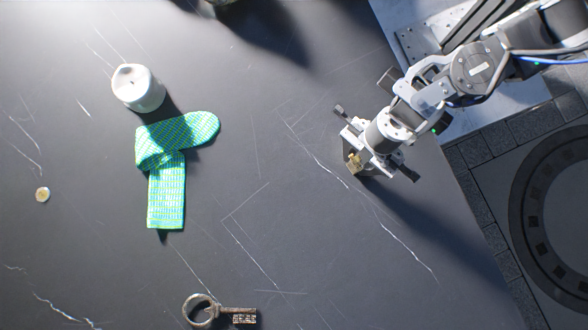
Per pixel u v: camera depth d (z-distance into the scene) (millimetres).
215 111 735
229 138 729
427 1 1082
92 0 760
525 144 1518
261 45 752
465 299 697
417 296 697
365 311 693
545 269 1458
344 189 719
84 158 721
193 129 726
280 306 692
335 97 741
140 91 663
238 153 726
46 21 754
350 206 716
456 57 479
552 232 1476
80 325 685
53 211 709
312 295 695
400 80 497
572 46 483
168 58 747
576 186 1499
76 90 737
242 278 698
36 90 737
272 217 712
